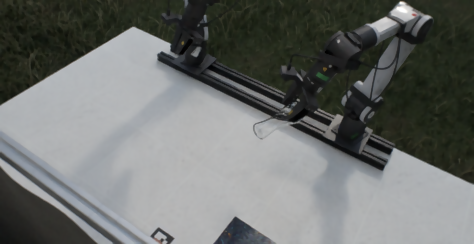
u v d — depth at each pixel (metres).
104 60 1.496
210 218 1.036
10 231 0.643
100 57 1.508
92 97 1.343
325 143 1.261
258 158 1.196
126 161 1.154
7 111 1.268
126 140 1.213
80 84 1.387
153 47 1.579
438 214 1.094
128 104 1.330
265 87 1.405
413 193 1.140
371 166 1.204
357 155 1.216
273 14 3.199
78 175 1.107
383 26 0.932
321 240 1.012
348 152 1.227
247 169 1.163
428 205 1.113
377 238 1.027
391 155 1.242
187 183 1.112
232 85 1.393
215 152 1.202
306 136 1.277
